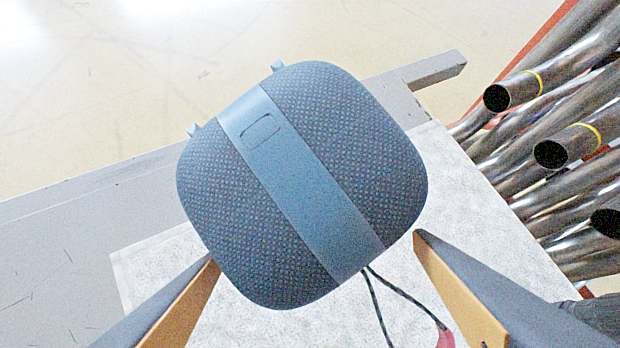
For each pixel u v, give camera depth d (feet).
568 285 0.942
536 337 0.223
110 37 5.685
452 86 5.962
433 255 0.385
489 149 2.299
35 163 4.475
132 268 0.846
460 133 2.295
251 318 0.818
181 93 5.276
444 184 1.058
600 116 1.388
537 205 2.010
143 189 0.962
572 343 0.213
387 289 0.885
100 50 5.526
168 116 5.046
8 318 0.778
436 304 0.880
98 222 0.904
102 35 5.688
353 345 0.813
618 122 1.362
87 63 5.369
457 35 6.654
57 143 4.647
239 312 0.821
